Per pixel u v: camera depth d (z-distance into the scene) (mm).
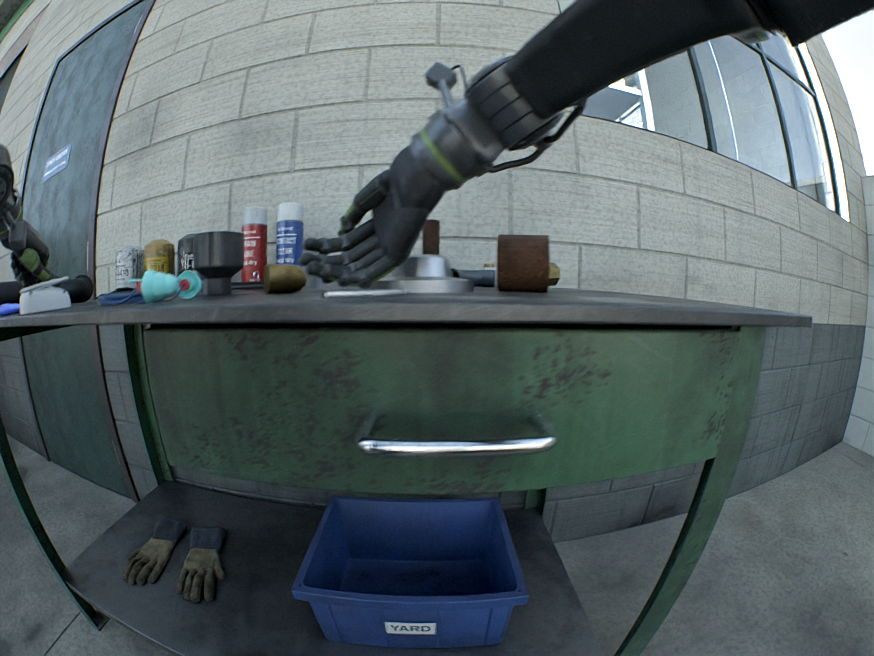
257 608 513
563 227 852
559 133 210
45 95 591
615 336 227
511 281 378
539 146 241
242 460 233
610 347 228
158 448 888
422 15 734
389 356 223
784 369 961
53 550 326
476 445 188
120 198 772
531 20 743
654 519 1024
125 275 662
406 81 774
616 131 809
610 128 808
